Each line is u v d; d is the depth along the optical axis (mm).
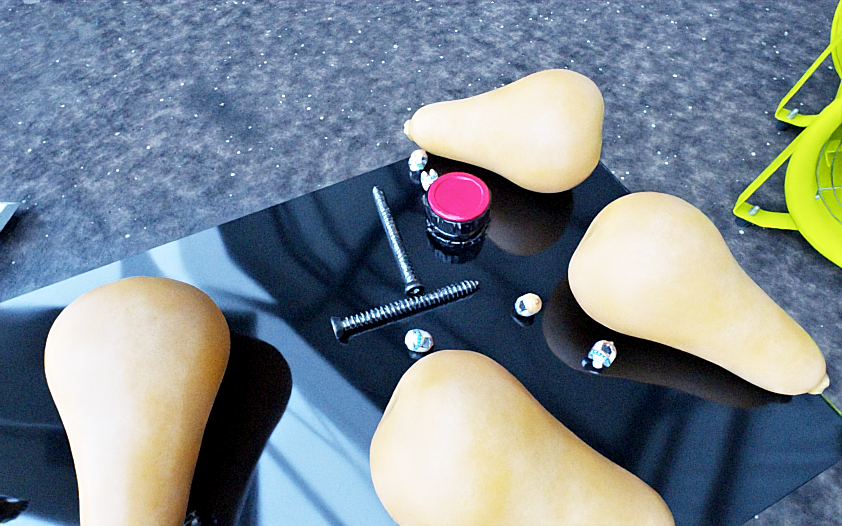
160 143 788
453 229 233
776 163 563
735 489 179
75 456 156
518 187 267
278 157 761
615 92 827
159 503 156
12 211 685
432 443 132
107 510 149
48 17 1026
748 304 174
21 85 890
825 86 820
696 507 176
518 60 888
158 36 971
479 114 238
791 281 605
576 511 139
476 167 277
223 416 200
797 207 523
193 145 783
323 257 244
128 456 153
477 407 135
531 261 239
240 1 1040
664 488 180
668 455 186
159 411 158
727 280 171
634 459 186
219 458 190
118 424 153
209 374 174
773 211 670
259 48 936
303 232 254
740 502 176
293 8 1017
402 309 219
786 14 948
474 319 222
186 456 167
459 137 249
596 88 220
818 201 530
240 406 202
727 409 195
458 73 871
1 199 727
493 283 232
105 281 240
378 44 931
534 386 203
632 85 837
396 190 269
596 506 142
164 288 170
